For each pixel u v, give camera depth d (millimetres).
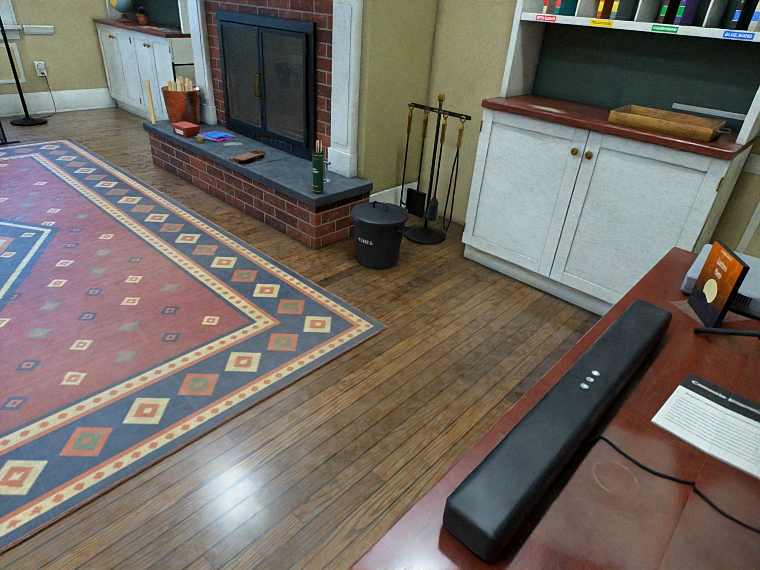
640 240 1956
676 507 702
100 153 3748
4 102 4435
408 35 2565
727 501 336
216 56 3291
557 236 2185
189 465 1384
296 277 2321
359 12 2348
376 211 2385
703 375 969
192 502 1287
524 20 2142
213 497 1303
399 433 1540
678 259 1432
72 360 1717
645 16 1897
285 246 2606
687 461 777
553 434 725
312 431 1522
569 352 1004
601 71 2194
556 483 723
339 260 2511
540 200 2191
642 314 1036
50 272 2208
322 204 2469
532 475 659
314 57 2646
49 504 1248
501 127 2203
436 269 2500
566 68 2291
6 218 2652
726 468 425
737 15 1658
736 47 1852
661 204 1861
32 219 2664
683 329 1109
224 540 1204
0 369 1654
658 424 837
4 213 2705
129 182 3244
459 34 2616
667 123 1790
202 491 1316
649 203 1888
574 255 2167
